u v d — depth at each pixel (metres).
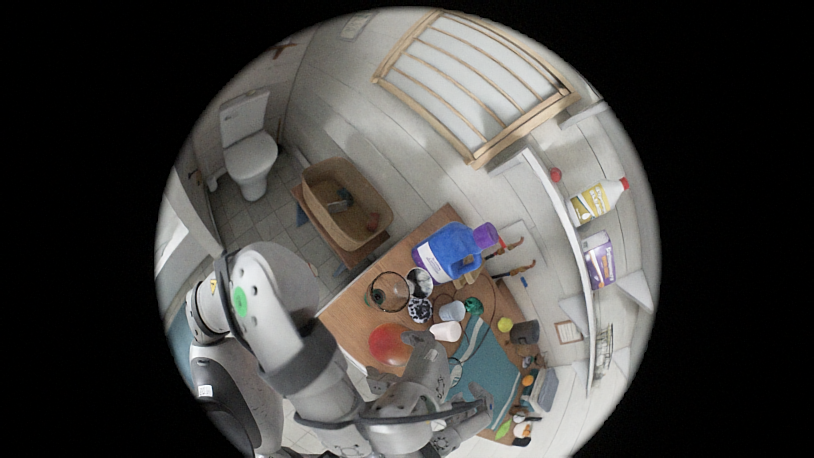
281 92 0.732
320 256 1.310
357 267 1.445
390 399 0.127
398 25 0.251
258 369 0.083
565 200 0.363
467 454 0.730
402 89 0.536
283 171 1.292
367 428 0.096
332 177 1.039
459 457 0.735
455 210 0.814
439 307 0.601
